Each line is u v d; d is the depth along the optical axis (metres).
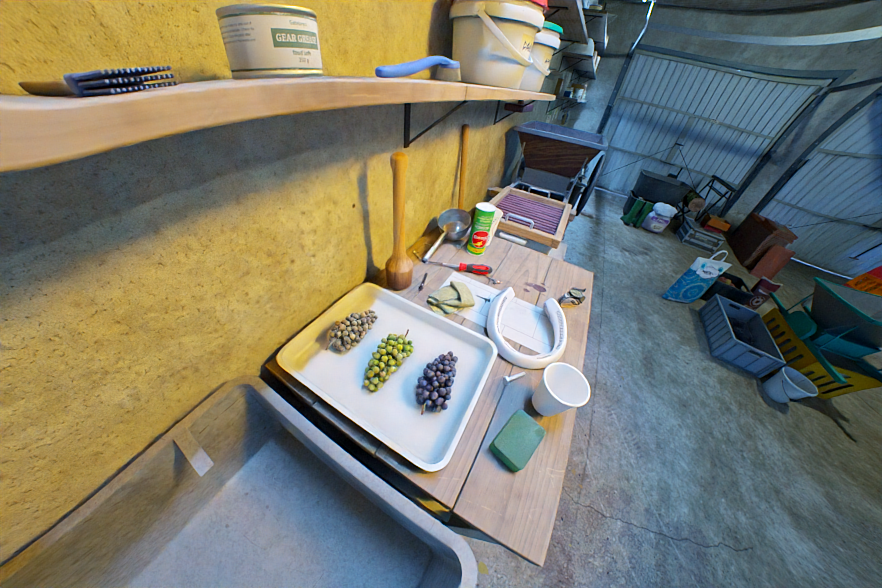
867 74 2.028
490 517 0.359
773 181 2.794
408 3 0.441
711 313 1.789
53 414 0.235
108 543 0.287
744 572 0.753
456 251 0.902
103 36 0.172
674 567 0.778
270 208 0.407
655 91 3.075
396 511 0.331
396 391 0.501
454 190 1.068
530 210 1.191
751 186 2.977
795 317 1.437
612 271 2.299
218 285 0.382
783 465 1.039
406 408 0.477
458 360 0.565
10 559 0.244
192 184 0.295
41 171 0.174
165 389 0.360
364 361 0.546
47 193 0.182
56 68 0.160
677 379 1.447
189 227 0.313
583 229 2.920
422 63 0.351
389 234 0.771
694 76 2.737
